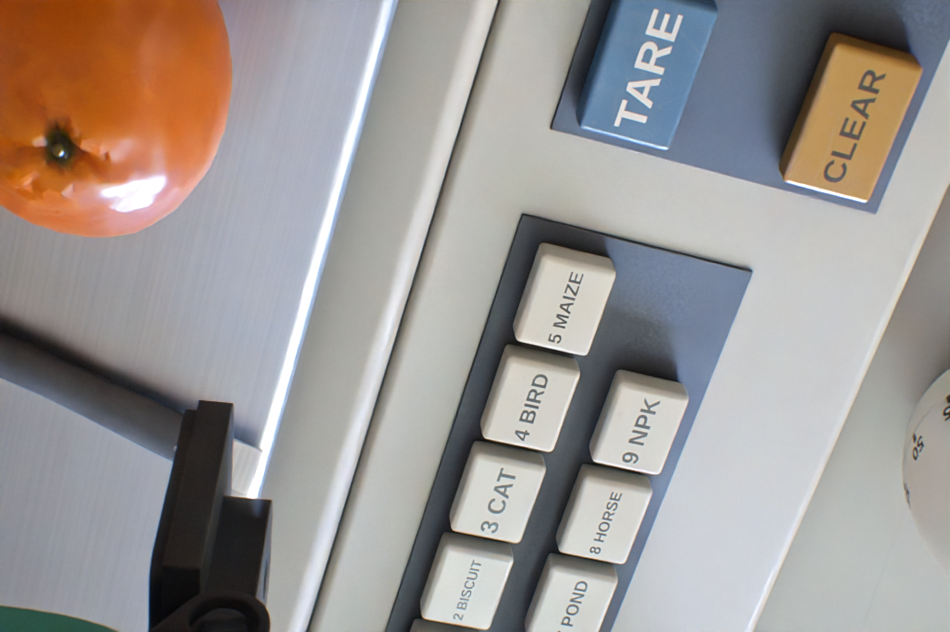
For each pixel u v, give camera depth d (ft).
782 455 1.750
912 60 1.548
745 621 1.843
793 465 1.758
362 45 1.421
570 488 1.733
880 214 1.637
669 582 1.807
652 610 1.821
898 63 1.539
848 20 1.539
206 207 1.489
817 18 1.535
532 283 1.599
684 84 1.522
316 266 1.509
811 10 1.530
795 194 1.616
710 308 1.658
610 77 1.511
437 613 1.755
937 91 1.585
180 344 1.545
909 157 1.613
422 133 1.526
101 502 1.619
